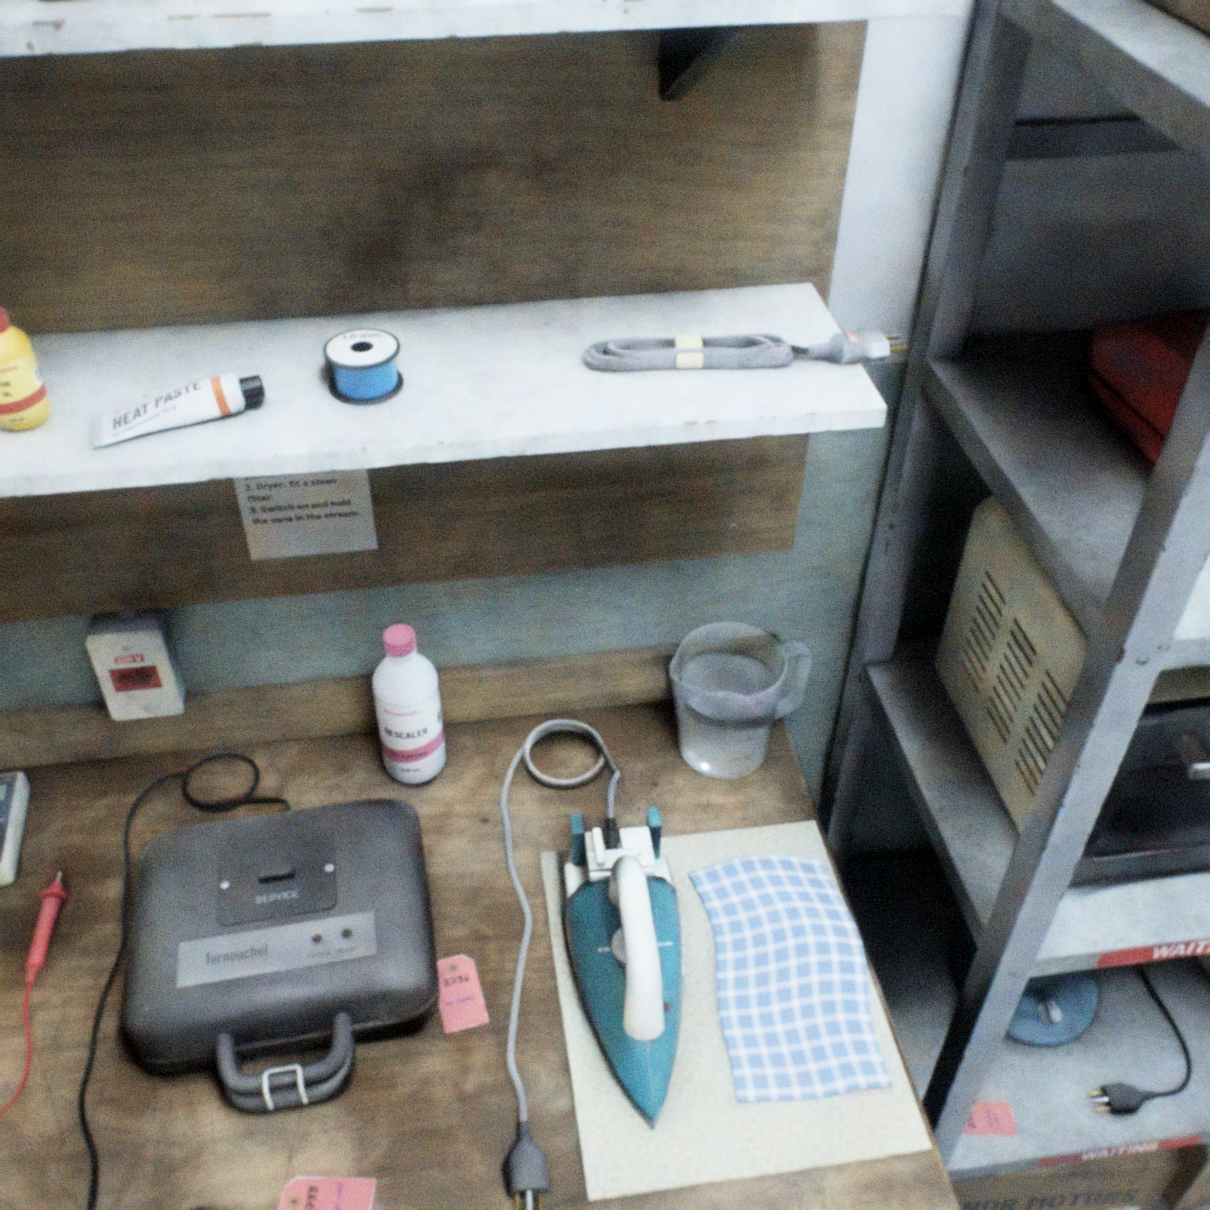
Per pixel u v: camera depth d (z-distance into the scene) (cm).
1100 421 105.6
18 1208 99.3
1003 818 122.1
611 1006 106.4
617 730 139.2
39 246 98.0
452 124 96.5
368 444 90.3
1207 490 75.7
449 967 116.0
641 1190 99.9
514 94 95.7
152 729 133.8
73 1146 103.1
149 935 107.8
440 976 115.3
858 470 127.0
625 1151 102.3
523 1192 99.2
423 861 116.1
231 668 132.2
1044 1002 148.6
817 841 126.6
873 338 98.4
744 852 125.6
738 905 120.6
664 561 128.8
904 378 120.4
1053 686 109.1
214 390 91.0
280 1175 101.3
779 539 129.1
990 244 112.2
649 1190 100.0
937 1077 127.1
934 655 139.9
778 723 140.1
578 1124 104.1
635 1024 102.7
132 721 132.7
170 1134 103.9
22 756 133.7
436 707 128.3
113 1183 100.8
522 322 104.3
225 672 132.4
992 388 109.6
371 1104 105.9
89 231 97.8
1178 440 75.8
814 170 103.2
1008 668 117.7
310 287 103.5
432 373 97.9
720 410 93.8
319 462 90.1
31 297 100.6
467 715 139.5
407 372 98.1
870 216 108.7
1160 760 115.2
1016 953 108.4
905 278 113.2
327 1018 104.3
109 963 116.4
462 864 125.1
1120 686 86.7
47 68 89.7
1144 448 97.3
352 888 111.1
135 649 123.0
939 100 102.7
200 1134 103.9
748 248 107.0
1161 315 101.2
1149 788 112.6
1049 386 109.9
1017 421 105.5
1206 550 79.1
